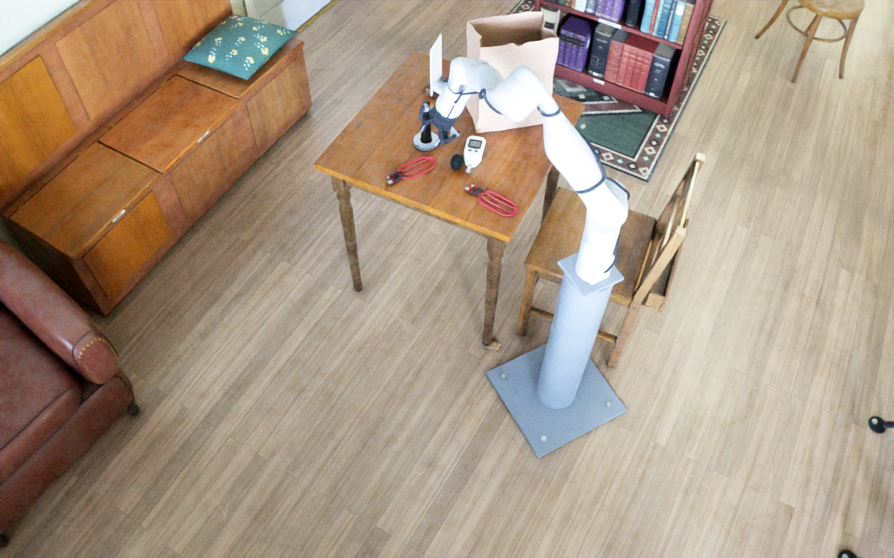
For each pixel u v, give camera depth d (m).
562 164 1.616
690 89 3.679
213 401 2.597
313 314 2.833
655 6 3.116
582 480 2.398
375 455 2.468
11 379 2.133
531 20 2.239
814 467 2.392
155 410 2.572
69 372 2.188
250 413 2.568
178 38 3.075
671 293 2.874
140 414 2.561
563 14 3.567
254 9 3.497
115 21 2.715
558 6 3.393
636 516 2.313
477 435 2.511
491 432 2.517
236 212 3.172
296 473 2.427
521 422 2.525
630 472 2.410
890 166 3.336
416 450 2.479
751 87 3.707
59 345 2.100
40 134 2.615
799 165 3.334
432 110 1.957
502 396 2.590
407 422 2.545
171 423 2.540
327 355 2.718
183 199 2.941
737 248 3.015
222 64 3.004
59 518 2.308
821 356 2.673
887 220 3.112
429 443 2.495
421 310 2.840
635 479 2.394
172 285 2.927
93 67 2.716
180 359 2.708
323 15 4.133
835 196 3.206
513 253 3.010
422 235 3.075
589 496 2.362
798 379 2.614
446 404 2.588
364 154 2.326
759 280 2.908
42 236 2.515
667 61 3.311
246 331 2.786
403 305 2.856
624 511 2.325
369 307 2.851
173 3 2.955
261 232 3.097
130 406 2.480
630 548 2.246
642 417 2.539
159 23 2.940
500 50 2.119
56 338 2.091
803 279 2.907
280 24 3.886
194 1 3.062
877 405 2.532
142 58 2.934
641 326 2.779
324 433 2.520
